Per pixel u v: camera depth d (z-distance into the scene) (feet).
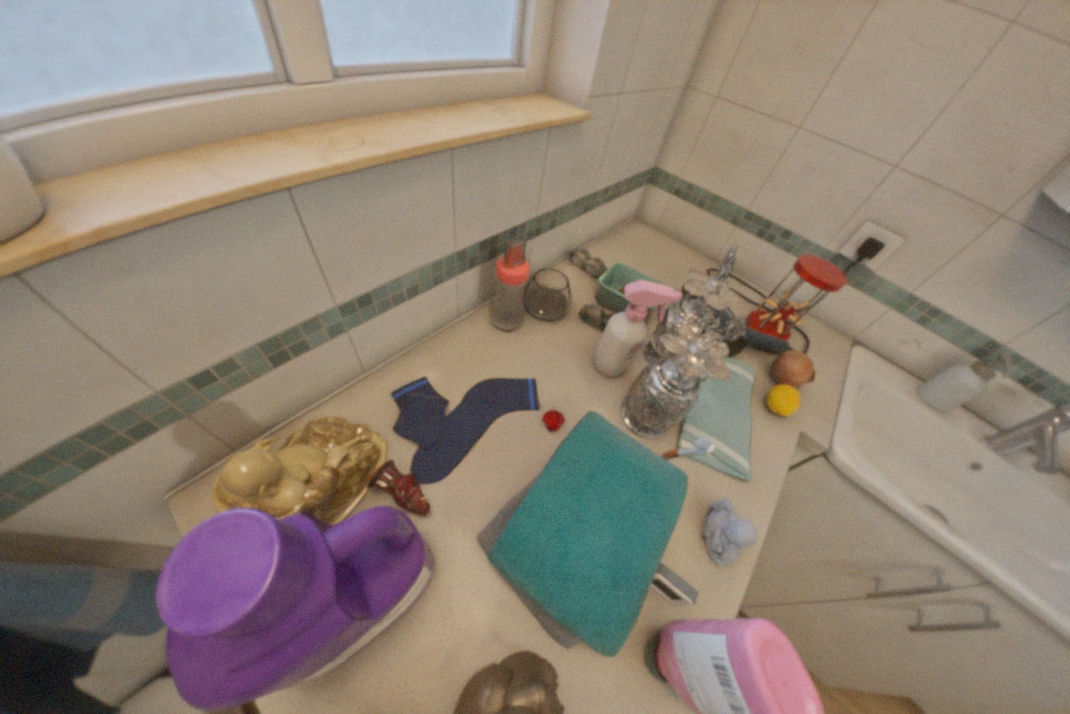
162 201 0.786
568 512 1.165
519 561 1.086
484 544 1.293
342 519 1.332
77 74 0.779
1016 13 1.362
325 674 1.040
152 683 1.850
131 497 1.175
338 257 1.286
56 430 0.876
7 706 0.790
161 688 1.845
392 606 0.908
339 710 0.989
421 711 1.019
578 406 1.868
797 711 0.662
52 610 0.837
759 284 2.952
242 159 0.971
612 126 2.149
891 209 2.122
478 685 0.996
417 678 1.071
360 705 1.005
